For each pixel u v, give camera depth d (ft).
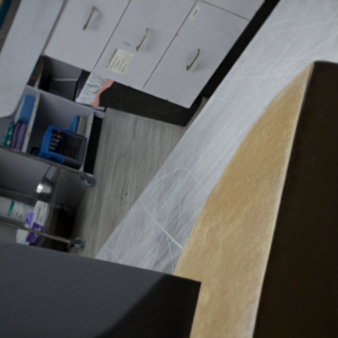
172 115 11.757
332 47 0.761
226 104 0.996
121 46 10.307
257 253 0.522
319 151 0.541
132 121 15.513
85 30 10.143
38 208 15.935
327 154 0.543
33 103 17.881
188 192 1.017
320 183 0.534
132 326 0.303
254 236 0.539
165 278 0.338
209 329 0.553
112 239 1.303
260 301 0.494
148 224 1.137
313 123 0.547
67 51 10.428
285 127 0.561
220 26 9.963
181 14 9.857
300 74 0.575
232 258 0.562
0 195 17.429
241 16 9.826
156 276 0.336
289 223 0.517
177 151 1.127
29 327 0.274
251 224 0.552
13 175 17.275
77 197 17.732
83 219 16.658
